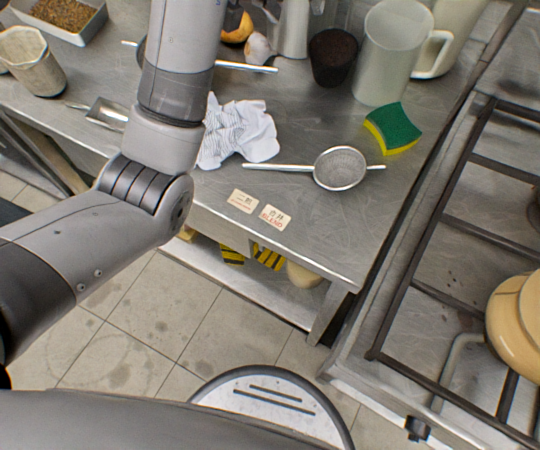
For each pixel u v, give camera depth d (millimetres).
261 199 751
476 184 906
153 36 410
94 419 134
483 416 678
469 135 955
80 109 832
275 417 1152
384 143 769
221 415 168
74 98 843
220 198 753
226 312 1525
